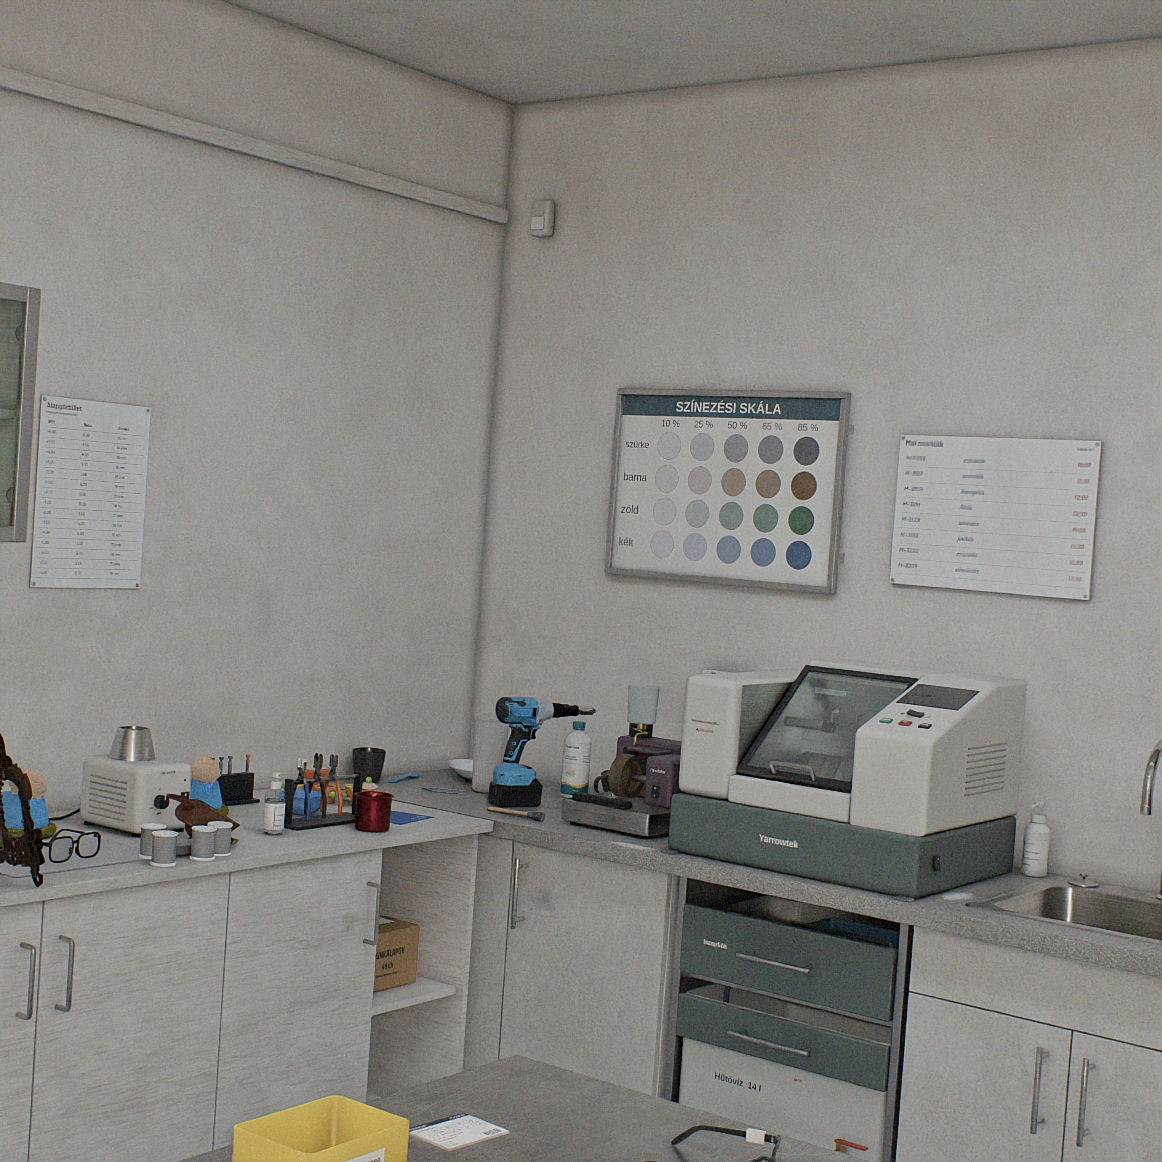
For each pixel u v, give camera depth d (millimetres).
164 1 4087
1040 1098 3502
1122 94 4033
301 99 4445
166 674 4244
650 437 4780
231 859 3612
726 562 4632
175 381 4197
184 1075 3573
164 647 4233
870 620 4394
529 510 5039
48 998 3294
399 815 4239
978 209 4238
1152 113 3991
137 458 4121
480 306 5046
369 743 4822
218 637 4365
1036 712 4135
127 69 4019
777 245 4566
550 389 5000
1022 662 4157
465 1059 4384
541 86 4844
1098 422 4056
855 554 4421
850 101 4446
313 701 4641
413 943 4282
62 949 3310
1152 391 3983
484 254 5042
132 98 4037
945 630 4274
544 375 5013
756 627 4589
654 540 4768
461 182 4942
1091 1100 3441
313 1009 3852
